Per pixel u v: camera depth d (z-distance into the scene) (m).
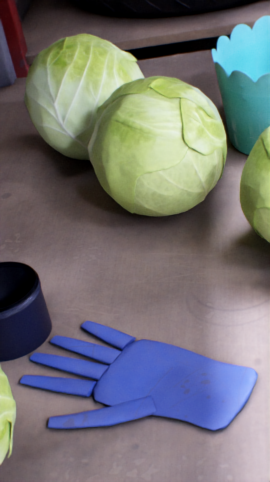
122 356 0.873
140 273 0.994
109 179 1.003
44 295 0.993
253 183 0.883
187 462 0.754
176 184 0.990
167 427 0.791
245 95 1.102
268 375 0.822
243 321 0.892
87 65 1.138
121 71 1.153
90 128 1.151
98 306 0.957
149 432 0.790
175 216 1.078
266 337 0.866
